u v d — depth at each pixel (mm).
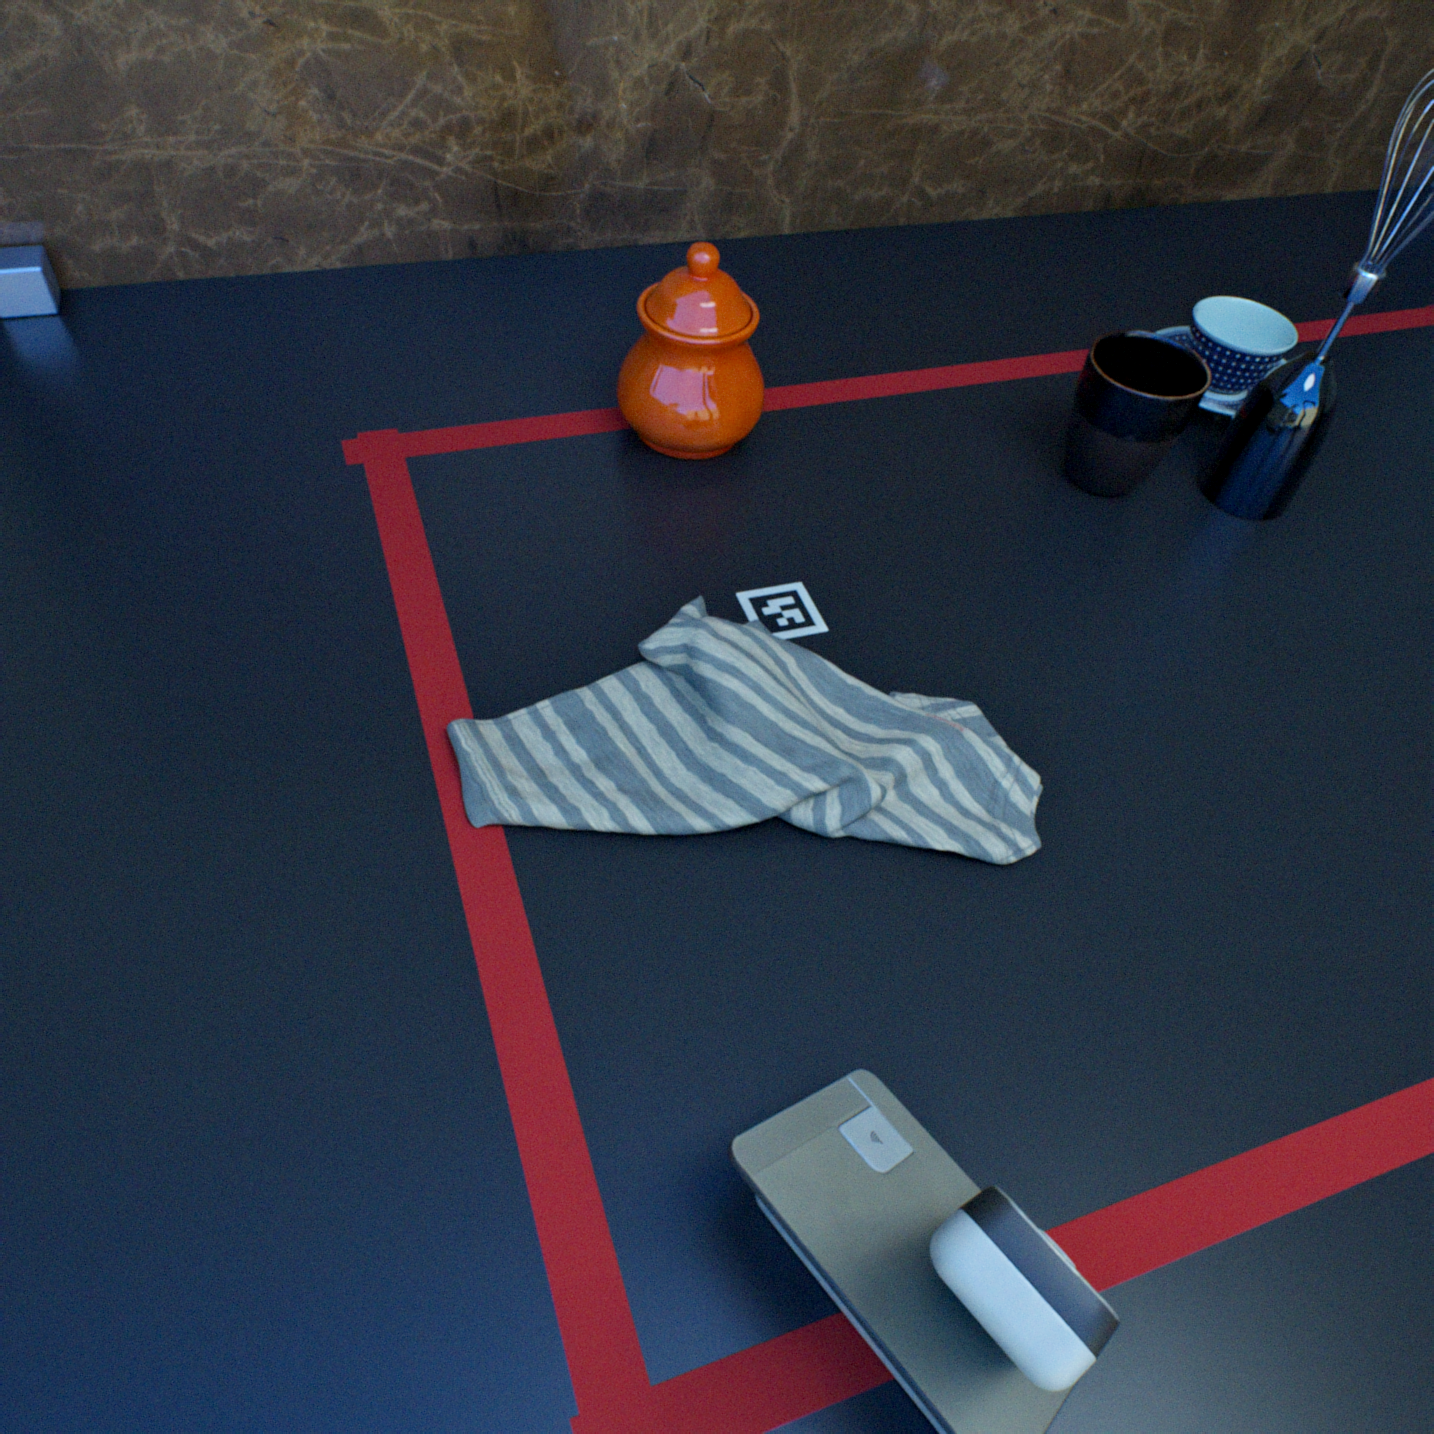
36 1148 434
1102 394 721
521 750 581
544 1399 395
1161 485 800
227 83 770
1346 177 1174
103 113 759
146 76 752
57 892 507
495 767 561
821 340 888
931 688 645
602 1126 460
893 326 913
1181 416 718
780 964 517
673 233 966
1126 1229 453
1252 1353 426
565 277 915
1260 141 1102
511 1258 424
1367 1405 418
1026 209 1069
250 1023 475
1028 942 538
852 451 792
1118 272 1014
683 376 718
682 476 754
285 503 698
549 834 553
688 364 714
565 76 841
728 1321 417
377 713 594
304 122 805
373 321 845
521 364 825
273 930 505
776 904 539
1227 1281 443
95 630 613
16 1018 467
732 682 582
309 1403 387
